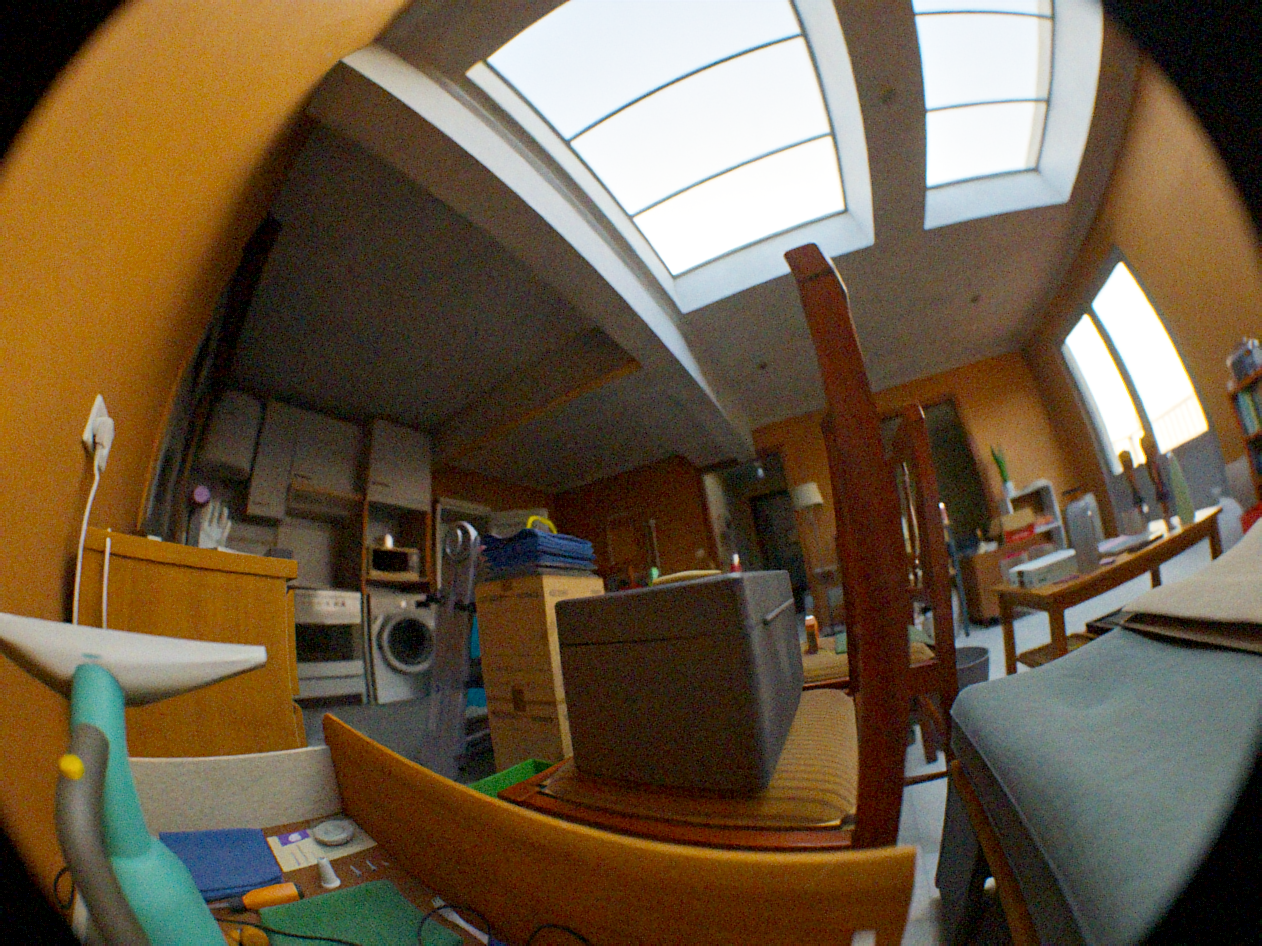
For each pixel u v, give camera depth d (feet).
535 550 3.672
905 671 0.608
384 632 7.556
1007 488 7.744
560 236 4.152
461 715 3.587
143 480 1.876
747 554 19.686
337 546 8.860
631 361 7.136
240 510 6.713
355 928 0.495
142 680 0.329
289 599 1.705
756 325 8.155
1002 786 0.519
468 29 1.933
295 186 3.122
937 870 0.855
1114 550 1.579
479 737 3.960
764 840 0.676
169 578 1.076
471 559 3.954
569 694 1.196
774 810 0.767
